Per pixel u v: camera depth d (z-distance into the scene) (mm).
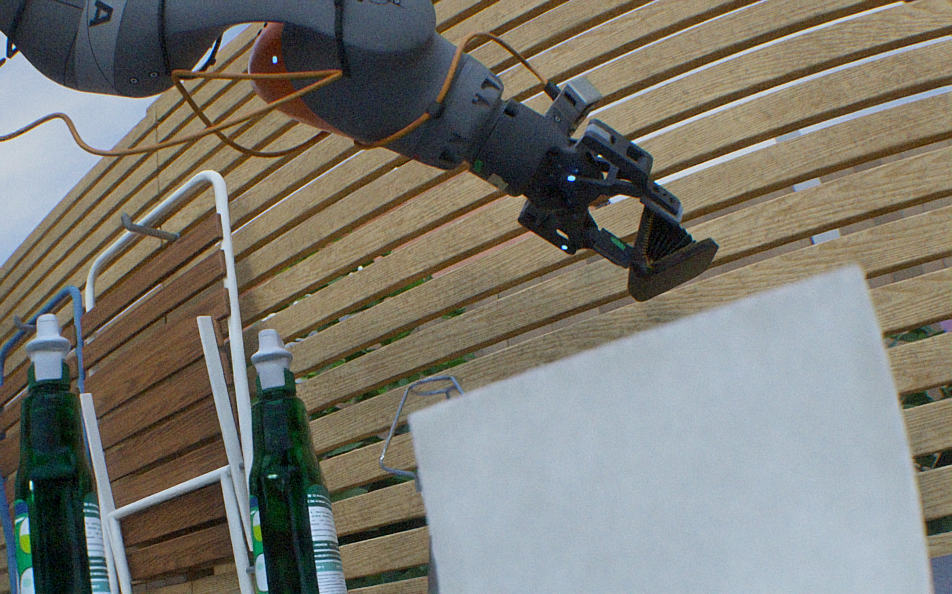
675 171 734
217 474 1116
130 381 1270
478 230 899
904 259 558
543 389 258
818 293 189
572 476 253
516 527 269
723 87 670
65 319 1621
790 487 201
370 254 1021
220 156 1247
